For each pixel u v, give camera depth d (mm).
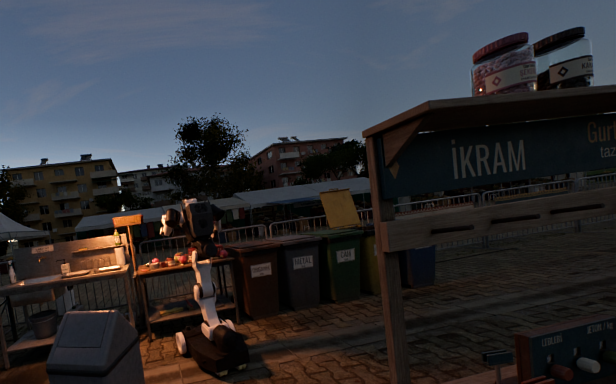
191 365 2156
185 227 2177
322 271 3146
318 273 3001
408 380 622
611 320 561
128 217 3122
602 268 2990
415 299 2854
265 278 2884
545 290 2631
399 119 518
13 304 2605
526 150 633
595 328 555
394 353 616
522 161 633
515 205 624
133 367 1355
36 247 3064
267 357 2119
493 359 536
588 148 660
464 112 512
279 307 3189
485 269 3535
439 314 2439
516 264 3560
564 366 546
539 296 2521
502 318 2213
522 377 554
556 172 648
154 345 2622
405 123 524
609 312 2066
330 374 1789
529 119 653
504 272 3315
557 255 3696
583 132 656
